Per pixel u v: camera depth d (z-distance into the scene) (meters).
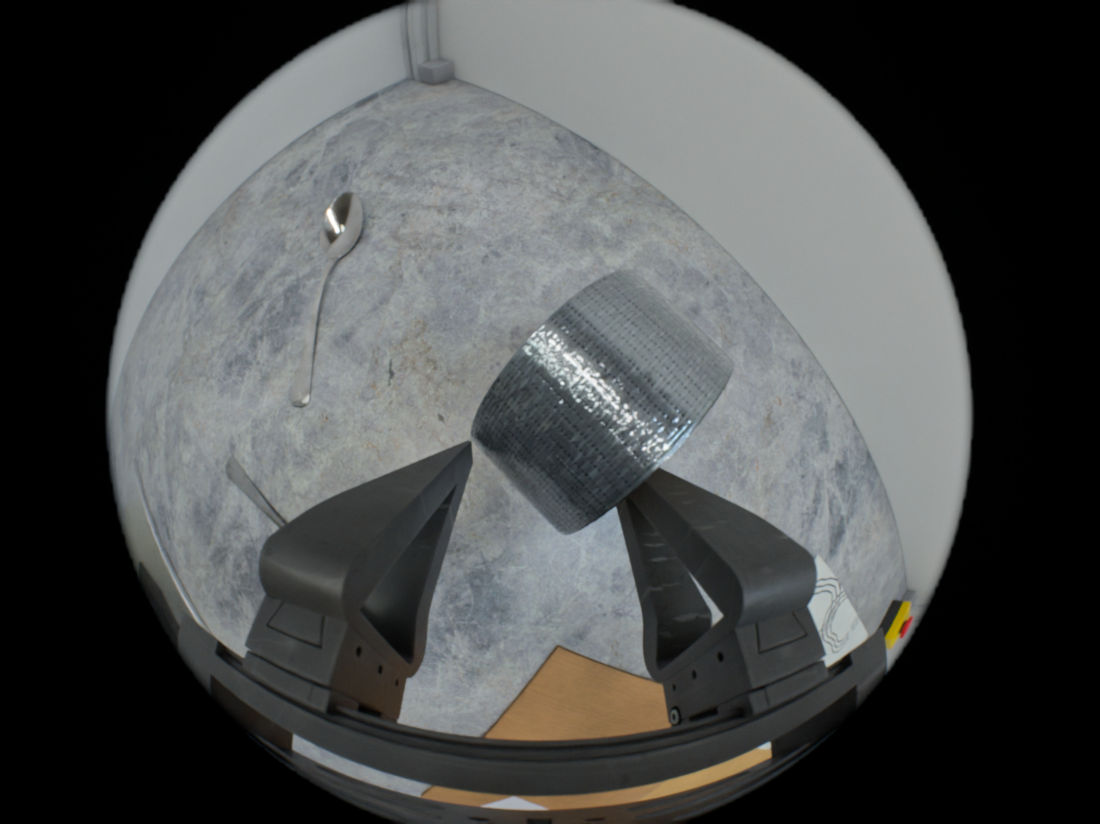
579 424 0.086
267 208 0.244
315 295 0.234
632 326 0.087
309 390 0.219
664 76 0.165
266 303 0.228
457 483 0.101
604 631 0.214
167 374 0.203
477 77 0.284
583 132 0.283
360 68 0.227
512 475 0.107
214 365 0.214
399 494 0.069
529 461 0.096
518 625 0.209
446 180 0.264
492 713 0.193
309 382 0.220
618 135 0.258
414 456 0.222
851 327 0.211
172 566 0.168
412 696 0.189
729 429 0.248
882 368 0.199
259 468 0.207
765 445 0.250
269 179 0.251
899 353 0.172
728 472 0.242
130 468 0.163
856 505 0.253
